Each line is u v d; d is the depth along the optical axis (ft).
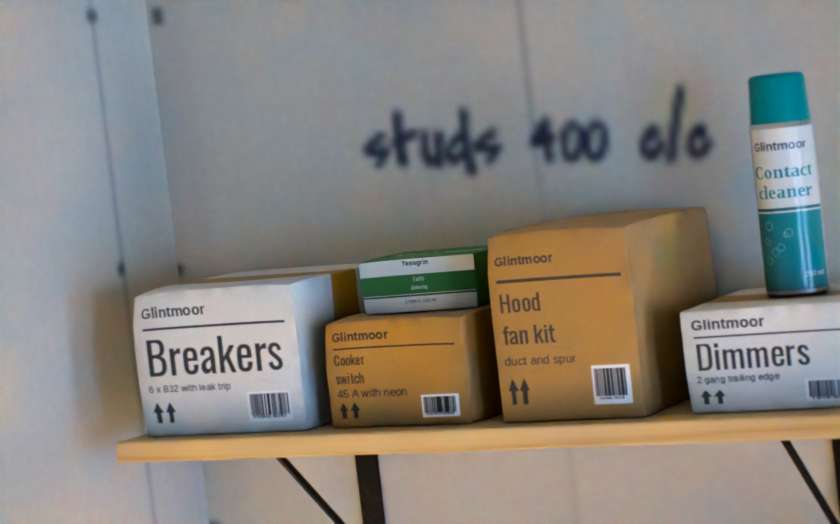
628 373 6.550
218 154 7.899
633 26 7.216
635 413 6.554
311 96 7.723
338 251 7.743
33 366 7.271
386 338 6.885
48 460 7.304
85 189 7.577
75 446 7.432
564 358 6.633
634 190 7.274
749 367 6.429
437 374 6.820
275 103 7.784
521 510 7.560
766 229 6.618
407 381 6.871
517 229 6.797
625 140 7.268
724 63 7.104
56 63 7.487
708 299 7.036
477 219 7.514
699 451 7.276
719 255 7.178
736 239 7.149
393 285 7.016
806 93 6.618
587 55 7.291
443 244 7.576
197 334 7.145
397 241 7.646
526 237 6.639
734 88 7.099
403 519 7.749
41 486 7.263
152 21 7.953
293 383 7.020
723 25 7.093
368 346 6.917
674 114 7.190
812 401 6.371
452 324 6.785
